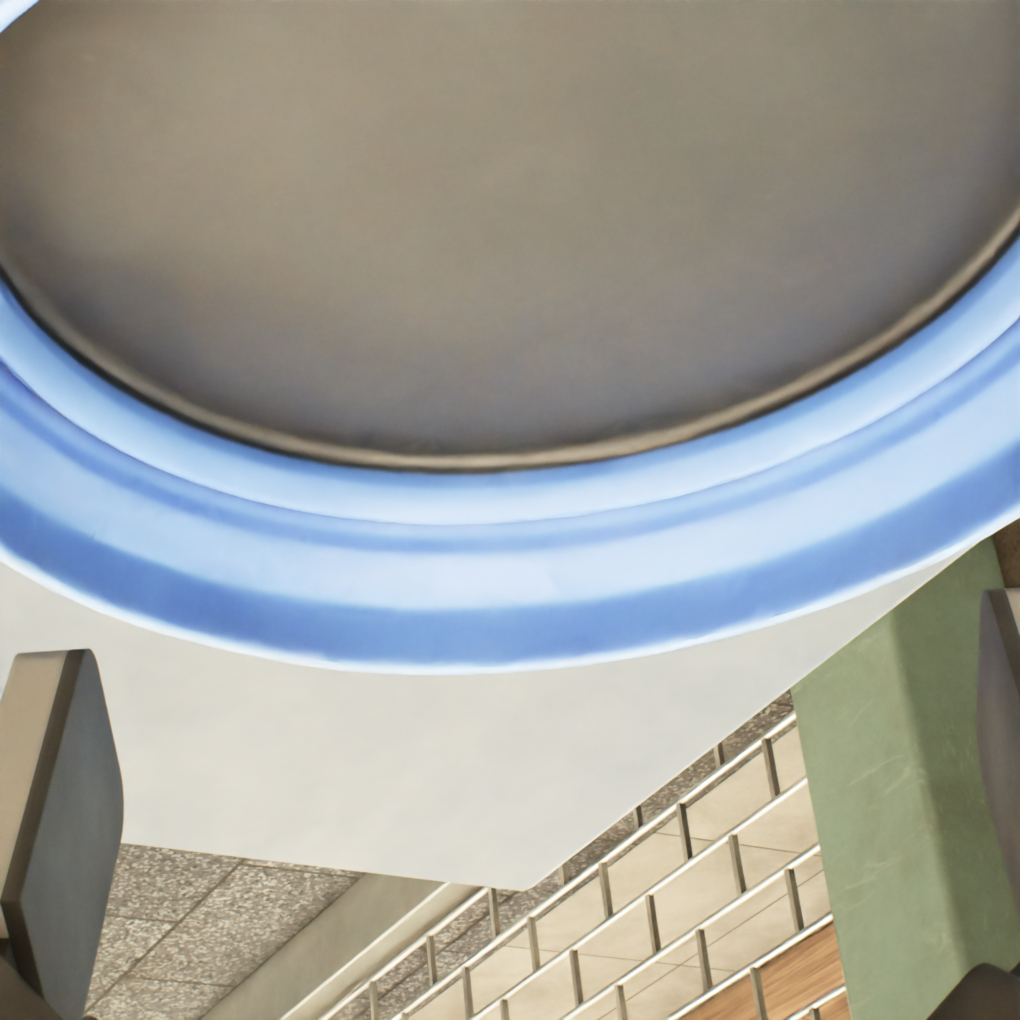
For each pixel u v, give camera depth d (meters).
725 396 0.372
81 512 0.348
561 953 2.616
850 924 1.815
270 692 0.448
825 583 0.368
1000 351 0.353
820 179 0.325
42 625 0.417
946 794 1.774
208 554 0.364
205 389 0.355
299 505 0.368
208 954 3.213
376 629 0.374
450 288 0.336
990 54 0.308
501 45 0.294
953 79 0.311
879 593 0.439
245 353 0.347
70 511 0.347
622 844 2.546
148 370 0.350
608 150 0.312
